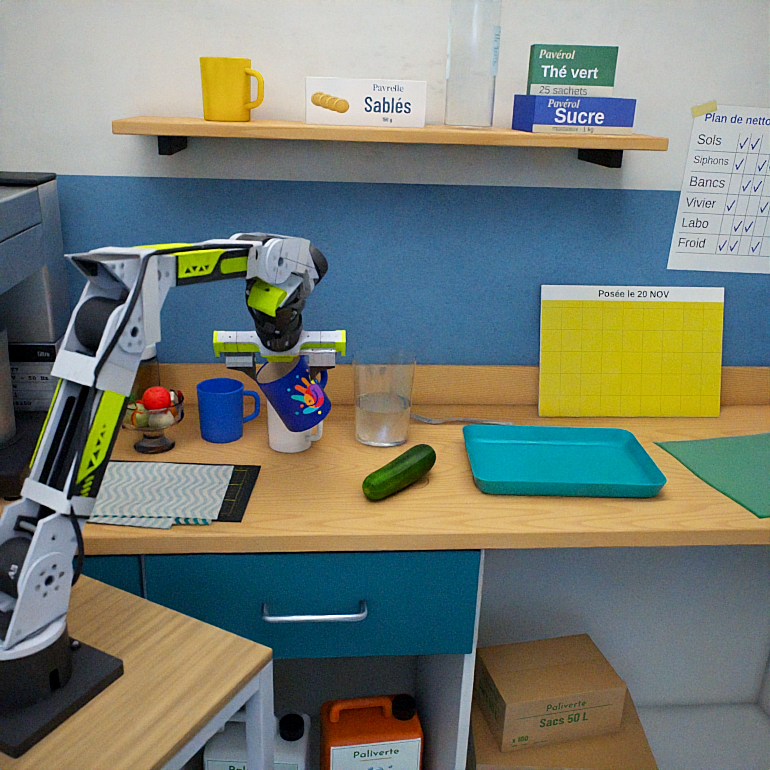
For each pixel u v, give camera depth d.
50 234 1.298
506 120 1.424
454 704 1.333
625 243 1.520
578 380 1.549
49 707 0.806
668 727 1.849
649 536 1.163
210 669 0.889
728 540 1.177
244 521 1.141
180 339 1.515
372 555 1.146
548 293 1.532
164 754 0.776
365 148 1.421
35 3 1.300
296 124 1.258
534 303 1.547
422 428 1.479
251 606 1.159
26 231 1.184
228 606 1.156
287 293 1.061
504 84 1.402
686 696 1.910
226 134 1.205
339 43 1.358
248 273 0.969
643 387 1.562
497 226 1.489
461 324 1.550
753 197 1.508
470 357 1.576
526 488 1.231
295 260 1.044
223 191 1.427
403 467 1.230
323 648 1.195
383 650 1.206
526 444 1.421
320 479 1.272
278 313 1.058
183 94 1.366
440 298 1.529
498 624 1.792
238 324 1.514
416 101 1.286
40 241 1.244
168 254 0.883
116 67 1.342
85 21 1.315
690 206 1.504
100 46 1.329
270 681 0.936
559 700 1.473
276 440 1.355
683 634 1.844
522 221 1.490
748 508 1.226
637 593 1.793
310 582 1.153
